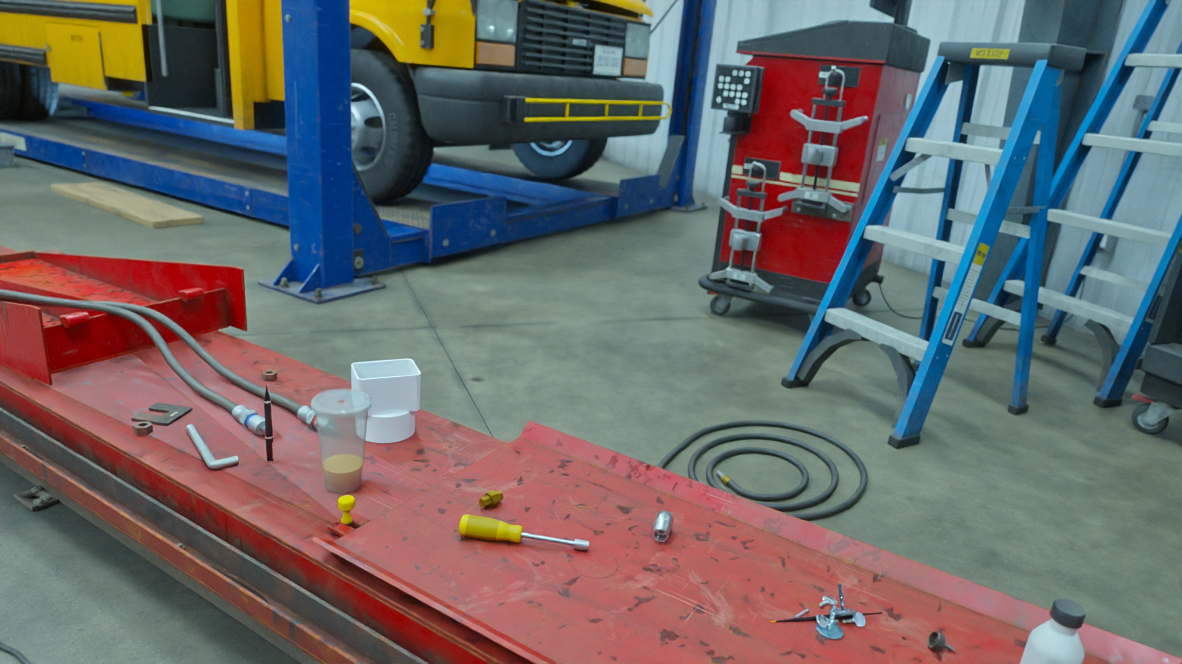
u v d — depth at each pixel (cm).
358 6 376.1
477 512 126.9
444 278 358.0
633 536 124.2
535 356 273.2
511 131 380.5
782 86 299.7
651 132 507.4
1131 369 272.9
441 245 372.0
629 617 105.7
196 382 161.2
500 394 239.7
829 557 123.3
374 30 370.7
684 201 596.4
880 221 256.3
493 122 368.2
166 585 144.6
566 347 284.5
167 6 465.6
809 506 190.8
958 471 216.6
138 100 907.6
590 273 389.4
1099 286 357.1
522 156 559.1
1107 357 276.5
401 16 363.7
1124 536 190.9
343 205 317.1
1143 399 252.5
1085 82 355.9
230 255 364.1
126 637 131.4
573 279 375.7
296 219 317.2
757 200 315.4
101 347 173.7
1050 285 380.7
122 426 146.9
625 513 130.4
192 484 130.1
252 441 145.7
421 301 322.1
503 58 381.0
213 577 119.2
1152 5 287.9
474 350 273.6
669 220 548.9
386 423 148.0
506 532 118.5
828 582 117.0
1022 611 111.8
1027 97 215.5
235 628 135.6
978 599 114.2
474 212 386.7
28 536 154.7
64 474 141.0
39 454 152.9
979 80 411.1
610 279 381.6
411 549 116.0
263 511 124.5
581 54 437.7
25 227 380.5
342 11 294.1
